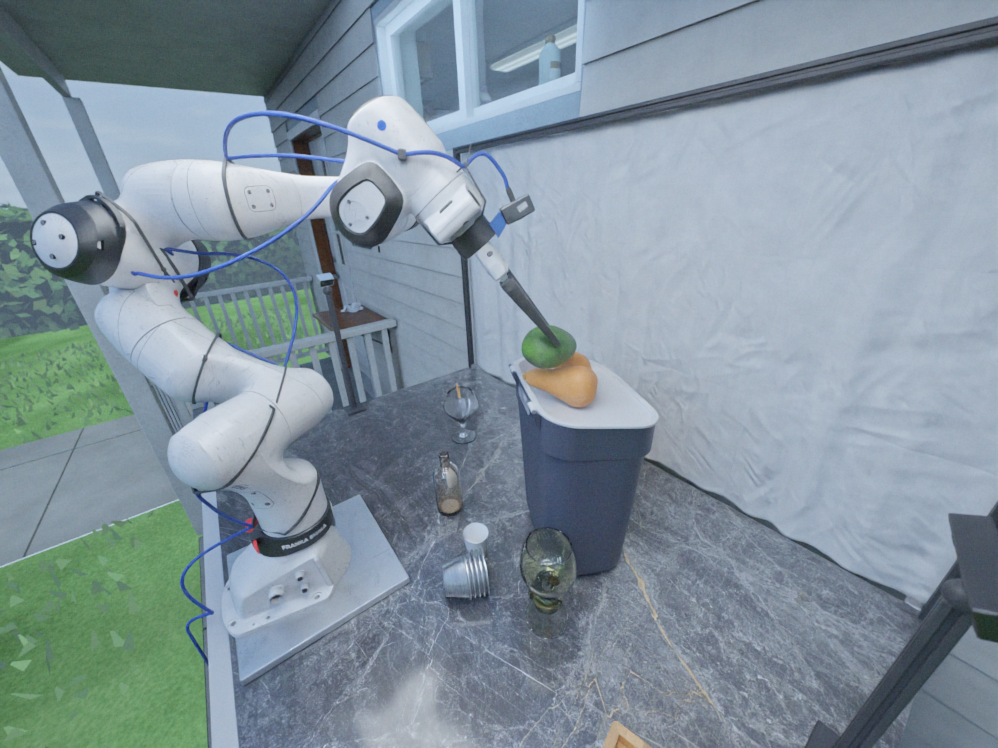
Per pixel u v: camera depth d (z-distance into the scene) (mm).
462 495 918
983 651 623
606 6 809
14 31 1759
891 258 542
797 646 587
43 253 485
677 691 542
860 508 659
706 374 816
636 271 881
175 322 571
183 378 552
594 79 875
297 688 568
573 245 1006
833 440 661
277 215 577
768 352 711
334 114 2162
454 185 473
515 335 1337
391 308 2313
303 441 1160
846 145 548
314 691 563
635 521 821
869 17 530
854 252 577
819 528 727
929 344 540
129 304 560
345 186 473
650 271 862
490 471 992
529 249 1146
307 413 613
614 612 647
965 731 674
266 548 636
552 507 629
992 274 478
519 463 1016
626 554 748
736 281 718
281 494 594
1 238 5134
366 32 1620
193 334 574
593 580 702
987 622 278
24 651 1507
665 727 506
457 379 1502
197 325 594
